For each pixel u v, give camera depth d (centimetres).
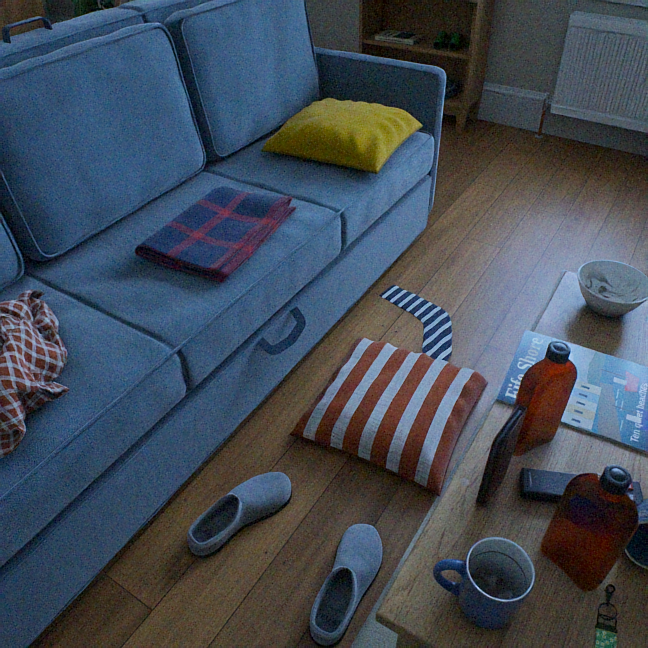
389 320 184.8
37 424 99.0
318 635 108.5
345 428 141.4
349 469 142.4
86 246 142.1
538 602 75.0
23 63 120.2
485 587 76.1
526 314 185.7
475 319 184.3
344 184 162.8
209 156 170.6
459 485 89.2
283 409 157.6
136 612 116.4
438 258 210.5
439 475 134.0
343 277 168.1
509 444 80.3
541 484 86.4
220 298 126.3
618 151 278.1
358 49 327.5
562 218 230.5
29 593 100.9
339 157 166.1
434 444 136.2
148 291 127.1
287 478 135.9
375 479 140.0
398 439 136.5
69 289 129.7
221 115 166.2
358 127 167.8
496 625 70.7
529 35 274.1
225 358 130.4
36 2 400.1
